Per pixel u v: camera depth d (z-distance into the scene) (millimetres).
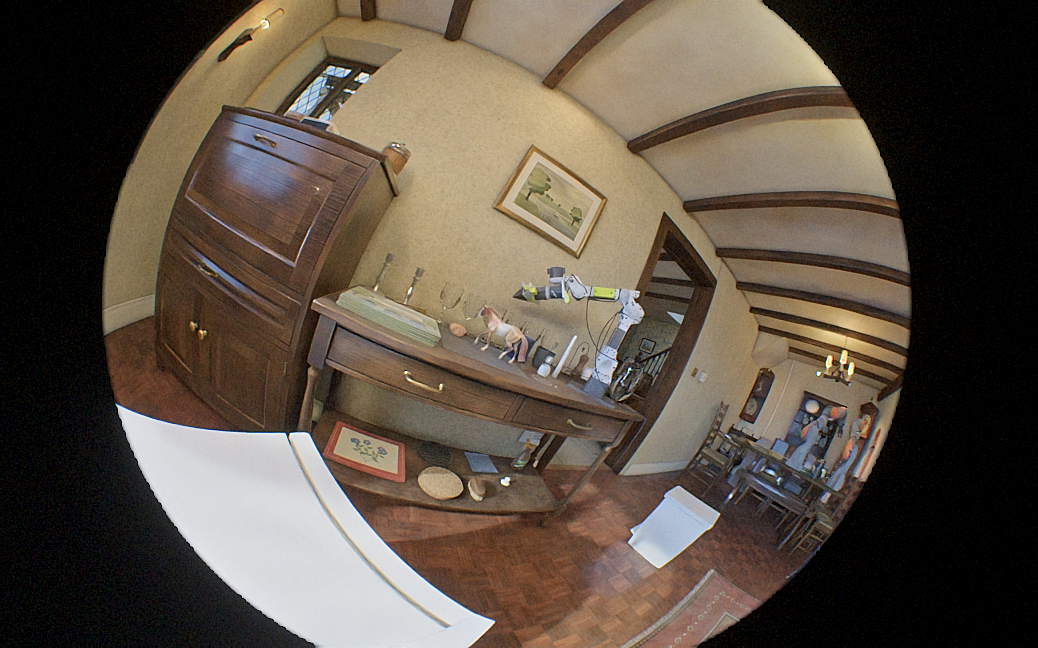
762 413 2360
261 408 513
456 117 933
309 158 469
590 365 1384
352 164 519
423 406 1113
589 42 598
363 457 745
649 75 669
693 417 1978
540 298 1030
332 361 533
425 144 921
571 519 1022
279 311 517
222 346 437
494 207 1056
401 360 591
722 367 2014
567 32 609
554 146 1104
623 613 283
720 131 714
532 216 1122
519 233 1126
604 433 877
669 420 1816
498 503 840
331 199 520
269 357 513
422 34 735
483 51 873
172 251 277
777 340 1984
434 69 832
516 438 1314
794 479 819
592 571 603
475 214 1049
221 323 431
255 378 498
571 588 487
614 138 1206
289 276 513
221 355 437
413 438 1059
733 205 1064
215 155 300
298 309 535
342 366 543
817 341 1312
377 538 212
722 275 1766
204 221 346
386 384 588
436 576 443
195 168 259
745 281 1765
